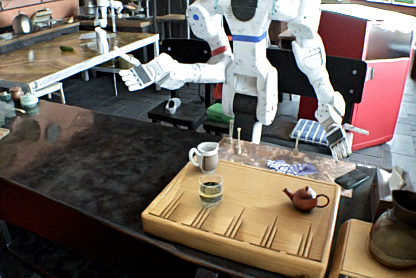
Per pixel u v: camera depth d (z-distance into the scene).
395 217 0.776
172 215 0.989
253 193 1.078
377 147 2.991
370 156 2.850
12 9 4.027
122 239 0.796
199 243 0.929
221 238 0.897
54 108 1.872
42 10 4.241
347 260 0.823
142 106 3.835
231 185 1.117
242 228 0.939
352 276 0.782
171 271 0.769
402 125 3.406
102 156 1.405
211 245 0.914
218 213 0.996
